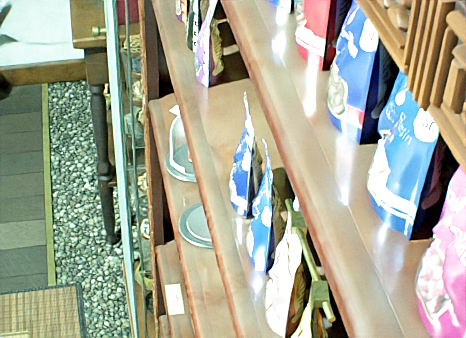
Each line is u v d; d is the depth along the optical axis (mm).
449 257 340
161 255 1703
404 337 367
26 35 3167
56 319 2375
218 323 1088
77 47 2088
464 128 234
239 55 1071
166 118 1434
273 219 737
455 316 353
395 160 400
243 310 741
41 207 2750
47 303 2421
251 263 786
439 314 358
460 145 238
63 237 2655
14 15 3097
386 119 420
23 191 2809
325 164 460
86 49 2132
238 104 986
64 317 2383
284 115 495
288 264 676
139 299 2392
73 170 2918
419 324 373
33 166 2914
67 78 3326
